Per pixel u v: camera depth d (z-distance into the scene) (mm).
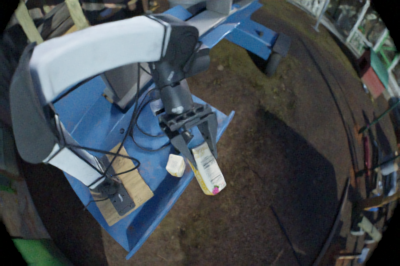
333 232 785
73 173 218
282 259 812
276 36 1195
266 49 1182
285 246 865
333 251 704
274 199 1046
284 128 1282
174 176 469
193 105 298
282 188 1079
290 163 1157
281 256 827
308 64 1674
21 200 788
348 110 1411
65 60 102
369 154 1131
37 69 72
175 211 1024
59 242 746
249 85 1453
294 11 2583
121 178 450
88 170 254
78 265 682
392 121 1452
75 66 118
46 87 93
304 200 1020
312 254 769
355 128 1295
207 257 876
